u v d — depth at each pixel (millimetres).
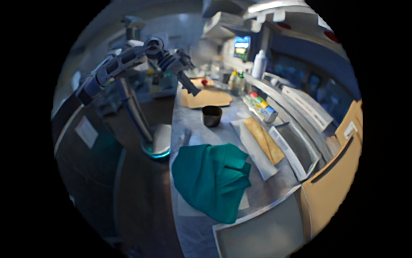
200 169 245
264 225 120
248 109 540
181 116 462
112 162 753
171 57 220
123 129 1489
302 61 3146
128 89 579
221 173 249
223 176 240
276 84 442
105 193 402
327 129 197
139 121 795
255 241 82
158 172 1008
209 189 202
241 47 648
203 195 190
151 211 614
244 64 794
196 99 592
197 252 70
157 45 175
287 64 4573
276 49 4581
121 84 496
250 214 160
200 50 1259
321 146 165
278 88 466
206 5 460
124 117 1778
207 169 247
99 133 611
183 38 1453
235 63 954
